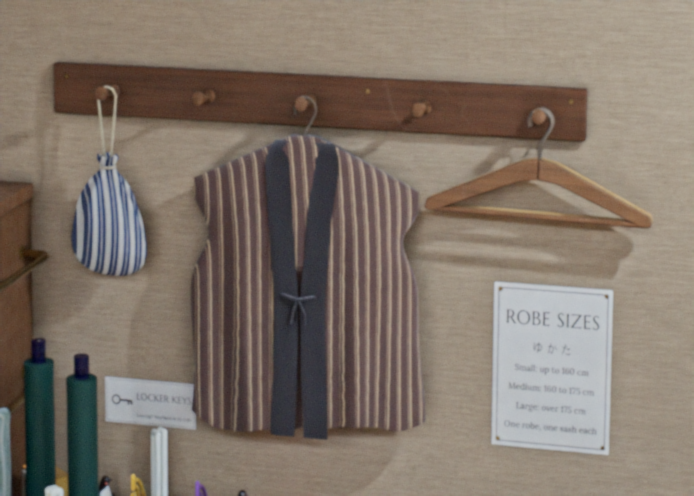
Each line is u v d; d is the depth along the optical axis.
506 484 3.394
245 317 3.366
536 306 3.334
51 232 3.538
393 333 3.324
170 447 3.541
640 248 3.278
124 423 3.557
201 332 3.414
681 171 3.242
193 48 3.422
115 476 3.576
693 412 3.295
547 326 3.334
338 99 3.351
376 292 3.312
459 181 3.338
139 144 3.472
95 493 3.274
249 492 3.515
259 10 3.382
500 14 3.280
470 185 3.262
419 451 3.425
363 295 3.313
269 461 3.497
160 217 3.482
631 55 3.236
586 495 3.362
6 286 3.290
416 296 3.324
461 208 3.274
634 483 3.338
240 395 3.392
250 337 3.371
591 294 3.308
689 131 3.230
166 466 3.483
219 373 3.417
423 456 3.424
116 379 3.546
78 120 3.494
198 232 3.468
